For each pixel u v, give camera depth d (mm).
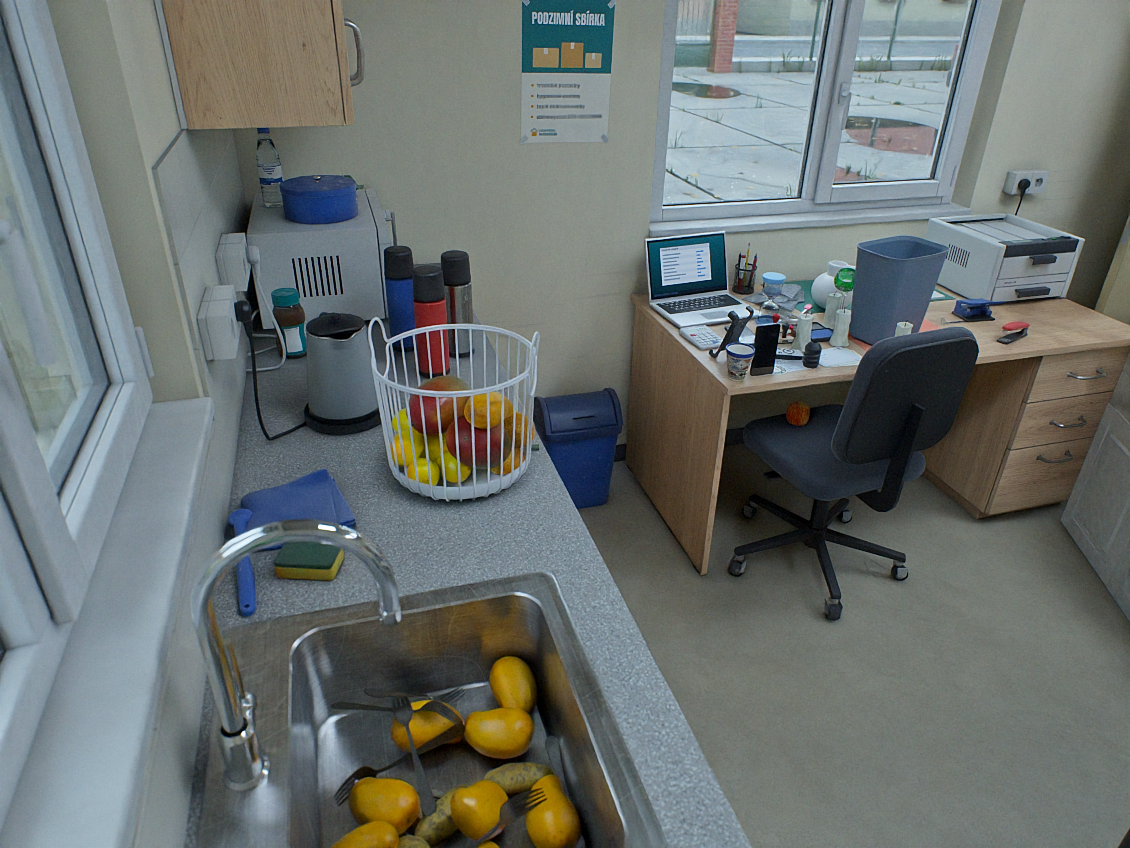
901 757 2061
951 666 2341
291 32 1462
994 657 2375
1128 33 3025
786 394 3396
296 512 1388
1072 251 2876
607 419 2838
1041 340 2625
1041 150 3169
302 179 2159
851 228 3089
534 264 2784
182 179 1395
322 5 1455
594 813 1021
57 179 1018
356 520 1408
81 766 715
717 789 953
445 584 1265
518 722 1161
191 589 1070
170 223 1242
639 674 1108
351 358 1617
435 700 1208
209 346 1384
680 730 1027
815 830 1879
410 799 1056
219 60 1450
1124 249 3065
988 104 3049
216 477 1355
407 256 1926
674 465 2770
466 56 2401
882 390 2106
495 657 1294
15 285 675
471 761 1176
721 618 2499
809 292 2983
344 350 1603
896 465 2289
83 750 730
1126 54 3068
